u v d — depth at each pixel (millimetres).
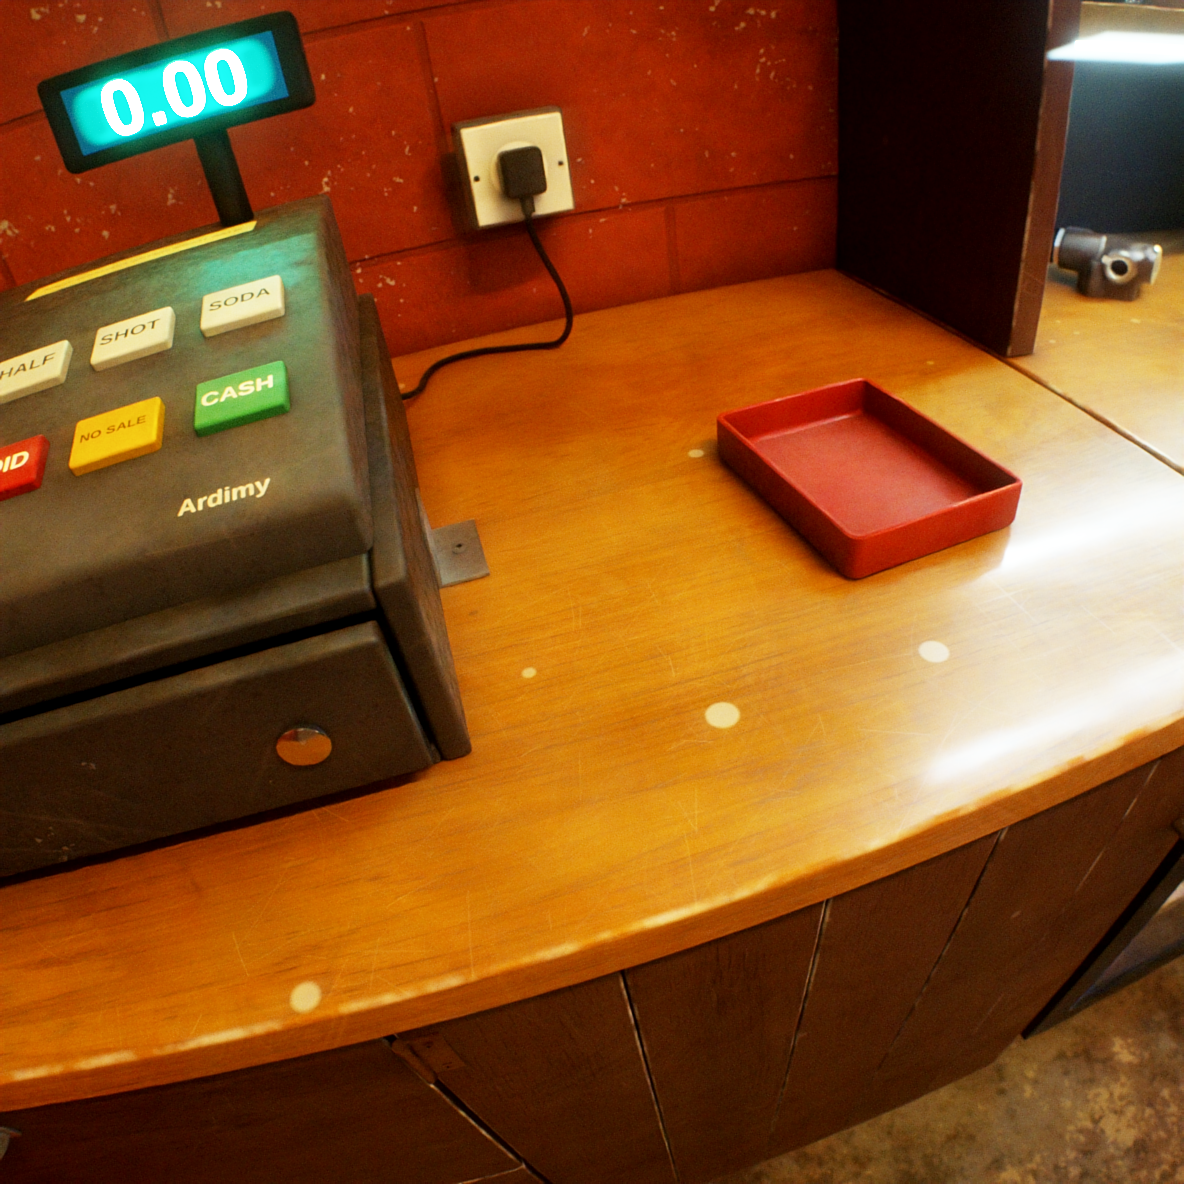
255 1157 411
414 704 358
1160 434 483
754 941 371
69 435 304
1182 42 445
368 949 278
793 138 700
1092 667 338
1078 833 423
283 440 292
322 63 558
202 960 279
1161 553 391
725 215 735
